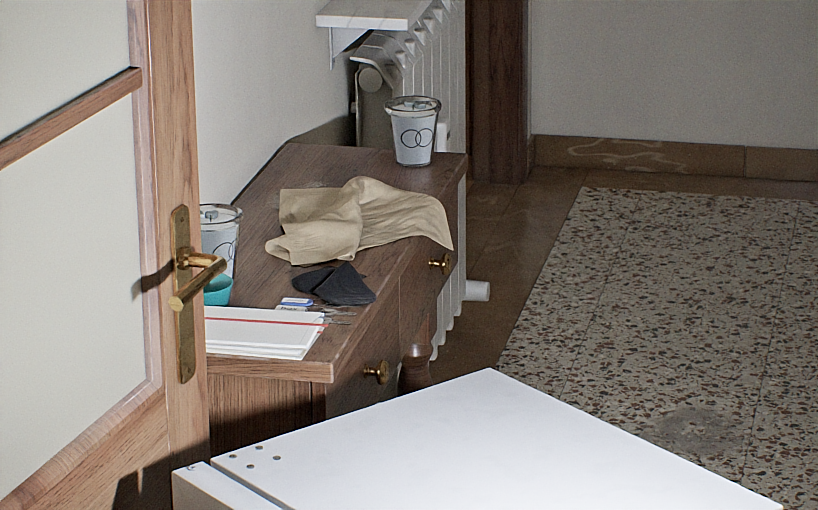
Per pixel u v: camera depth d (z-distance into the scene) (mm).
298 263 3361
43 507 2504
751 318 5330
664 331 5264
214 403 3097
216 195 3557
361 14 4058
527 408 2749
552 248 5767
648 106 6255
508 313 5375
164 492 2783
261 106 3766
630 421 4818
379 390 3368
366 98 4235
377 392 3356
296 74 3962
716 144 6243
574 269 5632
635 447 2647
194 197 2772
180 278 2746
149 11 2611
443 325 4765
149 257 2695
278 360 3043
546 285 5536
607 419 4828
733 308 5387
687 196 6116
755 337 5226
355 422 2719
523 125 6174
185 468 2610
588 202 6081
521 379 5024
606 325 5301
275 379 3066
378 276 3316
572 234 5859
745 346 5178
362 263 3365
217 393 3091
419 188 3669
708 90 6206
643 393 4948
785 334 5240
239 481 2593
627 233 5861
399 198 3620
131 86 2603
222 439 3112
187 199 2755
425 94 4455
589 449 2643
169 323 2745
